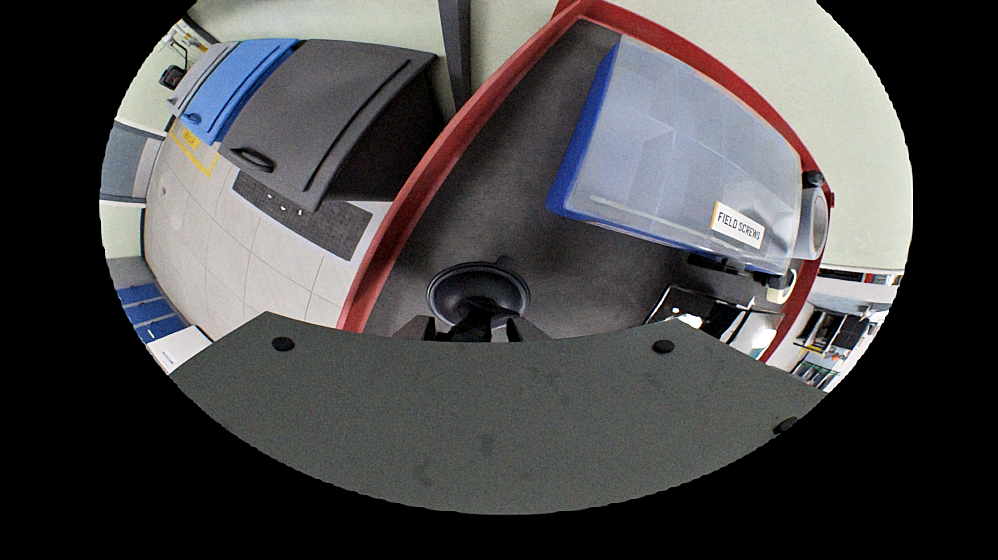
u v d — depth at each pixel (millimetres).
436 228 137
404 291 132
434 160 111
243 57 265
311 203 294
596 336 57
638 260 148
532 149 145
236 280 766
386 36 324
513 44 289
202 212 752
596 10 143
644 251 149
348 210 872
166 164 672
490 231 140
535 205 143
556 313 141
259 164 253
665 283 150
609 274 145
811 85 90
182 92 222
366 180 440
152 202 612
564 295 142
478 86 470
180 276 655
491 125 143
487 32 272
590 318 143
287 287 816
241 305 753
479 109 124
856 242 183
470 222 139
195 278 694
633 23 143
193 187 742
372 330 127
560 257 143
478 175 141
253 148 274
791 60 85
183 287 647
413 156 625
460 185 139
